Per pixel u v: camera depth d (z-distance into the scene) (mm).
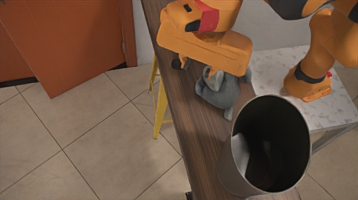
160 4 1339
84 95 2231
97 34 1966
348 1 721
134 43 2150
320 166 2098
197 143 1007
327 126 1241
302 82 1235
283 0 441
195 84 1079
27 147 1990
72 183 1895
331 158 2137
